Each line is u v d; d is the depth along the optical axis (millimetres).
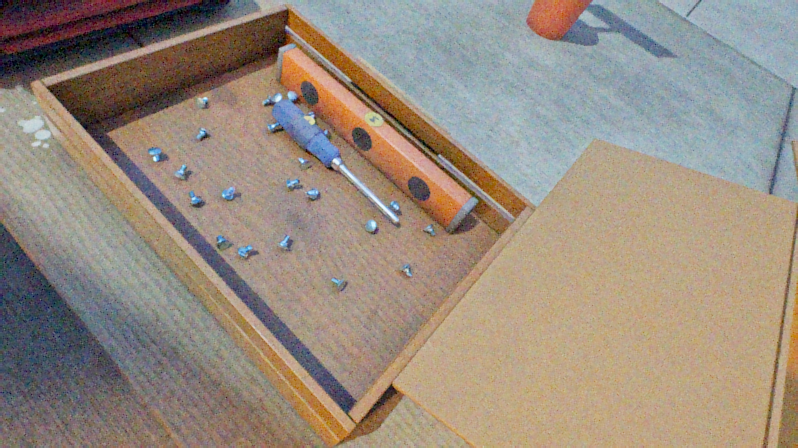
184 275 379
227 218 441
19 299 739
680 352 233
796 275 273
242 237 434
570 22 1741
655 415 208
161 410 343
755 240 296
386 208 482
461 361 230
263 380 376
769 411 210
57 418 663
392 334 419
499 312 254
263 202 464
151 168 450
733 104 1932
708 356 231
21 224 394
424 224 506
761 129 1868
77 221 410
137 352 362
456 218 486
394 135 505
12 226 391
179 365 365
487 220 528
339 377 383
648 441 199
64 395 681
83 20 494
